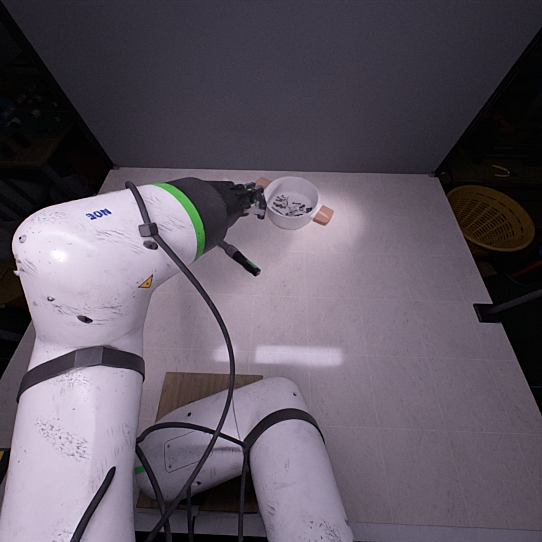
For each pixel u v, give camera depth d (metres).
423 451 0.600
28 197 1.930
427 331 0.744
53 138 1.446
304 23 0.656
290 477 0.300
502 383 0.674
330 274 0.839
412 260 0.867
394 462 0.589
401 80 0.767
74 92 0.830
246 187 0.444
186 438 0.397
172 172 1.090
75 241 0.169
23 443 0.192
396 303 0.788
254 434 0.375
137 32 0.685
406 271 0.845
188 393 0.647
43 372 0.217
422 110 0.844
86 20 0.666
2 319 1.670
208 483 0.389
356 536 0.529
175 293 0.804
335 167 1.068
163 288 0.813
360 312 0.773
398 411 0.641
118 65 0.756
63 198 1.887
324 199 1.011
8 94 1.569
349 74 0.757
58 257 0.164
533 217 1.457
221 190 0.333
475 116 0.855
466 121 0.873
